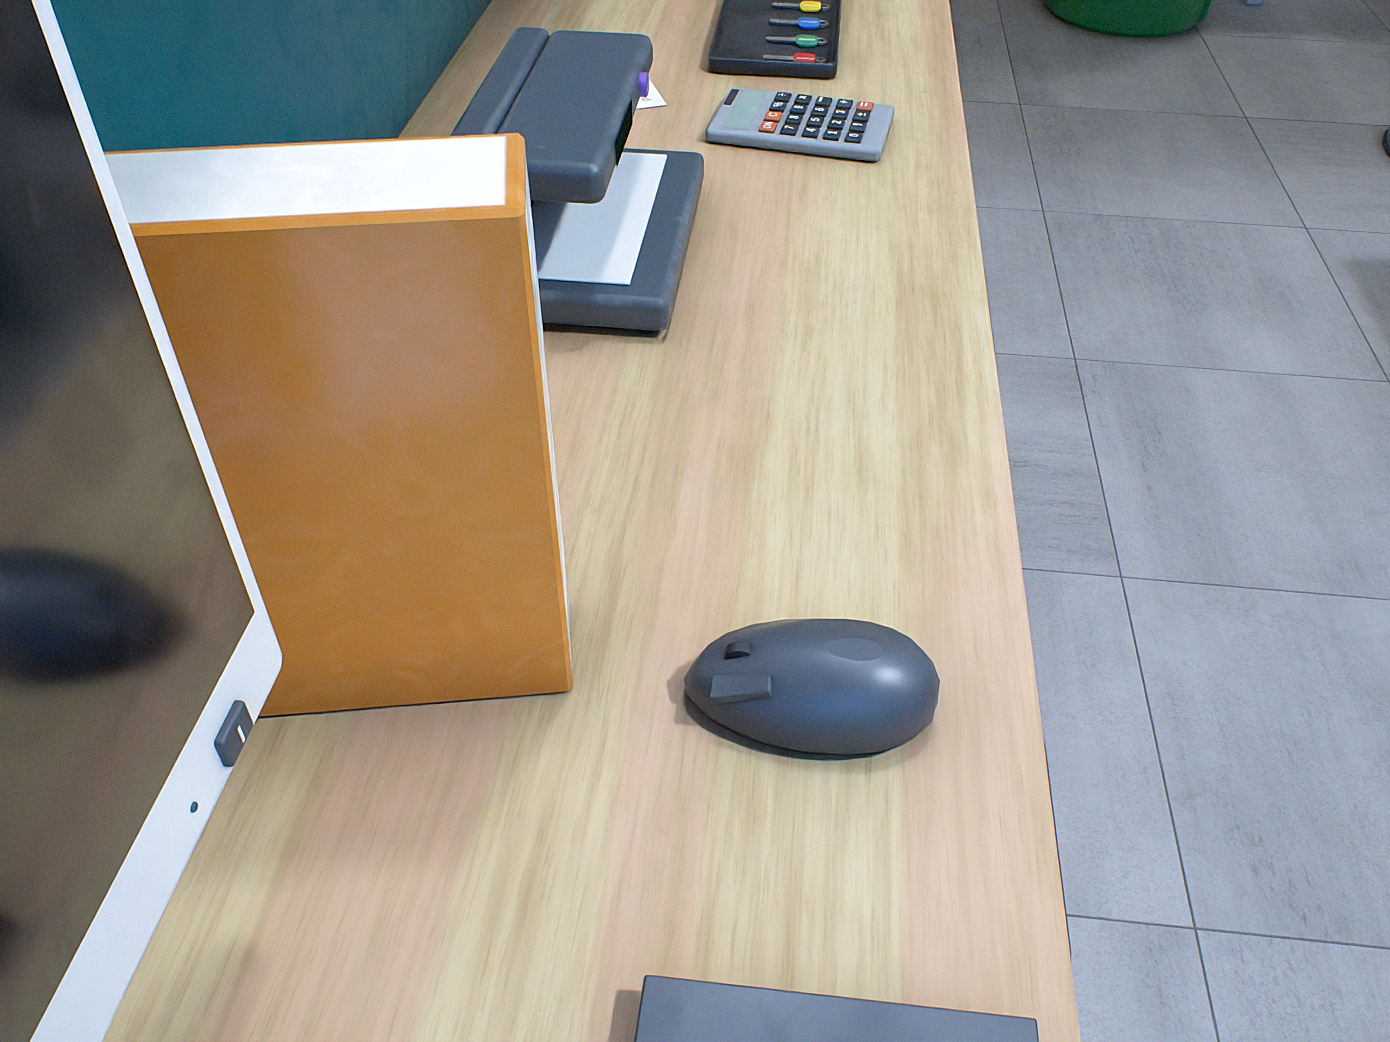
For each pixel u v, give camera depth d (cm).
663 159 81.1
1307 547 189.1
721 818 46.0
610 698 50.3
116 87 53.4
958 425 64.3
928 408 65.4
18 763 24.1
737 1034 38.2
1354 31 355.9
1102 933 140.0
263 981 41.0
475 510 42.7
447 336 37.5
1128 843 149.0
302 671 47.6
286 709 49.1
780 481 60.8
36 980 25.3
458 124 66.9
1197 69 332.8
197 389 37.8
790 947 42.1
